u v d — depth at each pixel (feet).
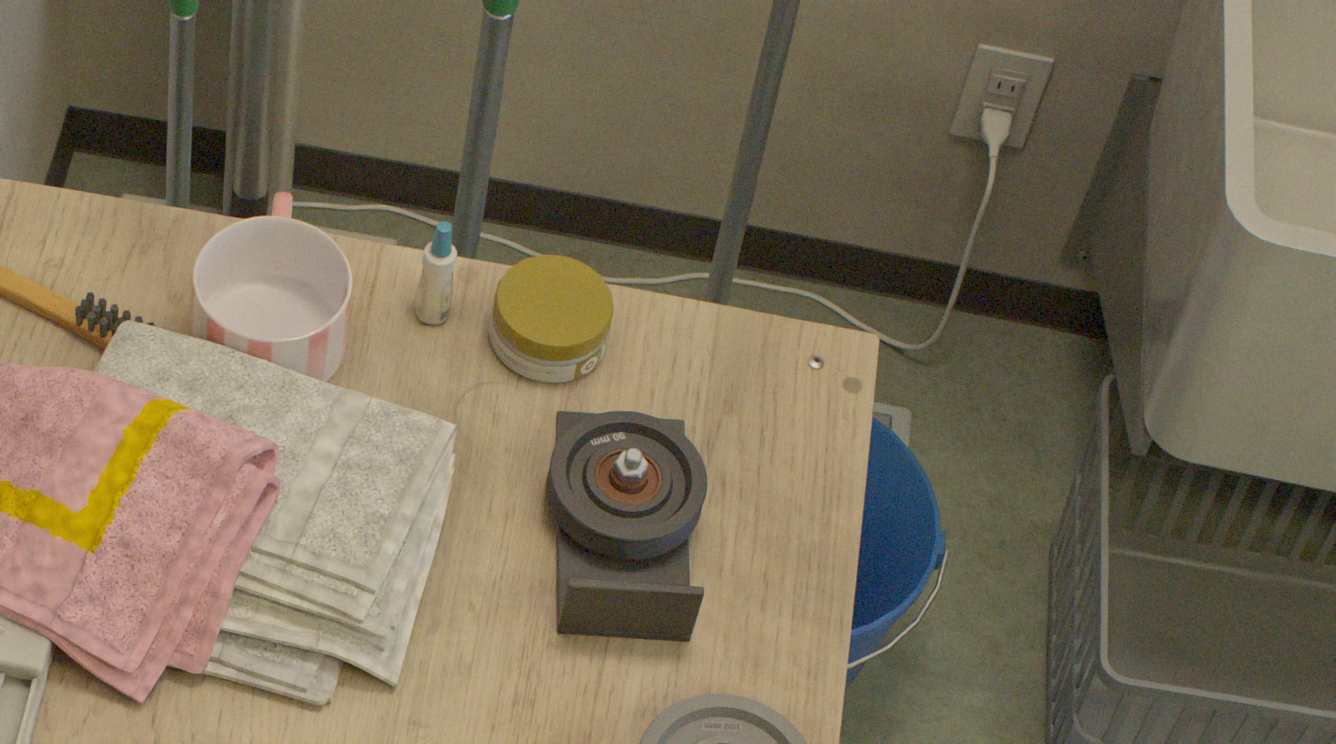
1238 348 7.280
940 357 9.399
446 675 5.508
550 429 5.786
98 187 9.640
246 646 5.480
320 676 5.468
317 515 5.489
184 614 5.434
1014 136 8.768
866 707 8.756
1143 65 8.426
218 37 9.150
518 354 5.801
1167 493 9.168
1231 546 9.077
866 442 5.794
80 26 9.226
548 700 5.488
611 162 9.276
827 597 5.614
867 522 8.576
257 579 5.445
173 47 7.087
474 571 5.621
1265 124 8.269
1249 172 6.997
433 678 5.505
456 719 5.463
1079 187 8.917
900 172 9.037
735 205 8.454
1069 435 9.265
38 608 5.416
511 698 5.488
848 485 5.742
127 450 5.457
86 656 5.434
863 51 8.634
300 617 5.469
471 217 7.510
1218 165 7.106
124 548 5.427
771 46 8.010
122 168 9.682
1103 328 9.430
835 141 8.983
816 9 8.531
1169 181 7.850
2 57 8.273
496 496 5.706
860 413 5.827
